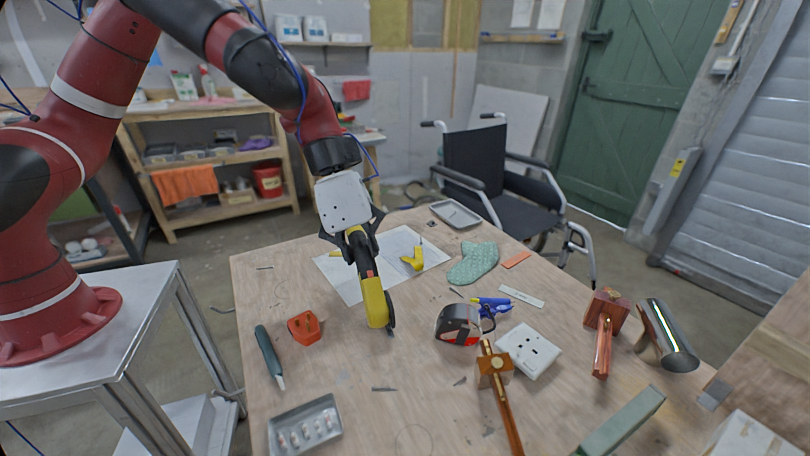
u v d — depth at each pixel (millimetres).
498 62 2968
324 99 545
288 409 470
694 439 449
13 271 532
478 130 1674
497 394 460
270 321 615
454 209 1037
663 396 449
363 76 2682
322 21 2194
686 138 1891
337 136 573
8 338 576
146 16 429
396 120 3035
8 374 556
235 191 2299
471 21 3000
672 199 1874
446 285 718
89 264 1769
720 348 1549
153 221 2365
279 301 663
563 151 2800
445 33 2900
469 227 944
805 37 1408
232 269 750
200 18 407
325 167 561
